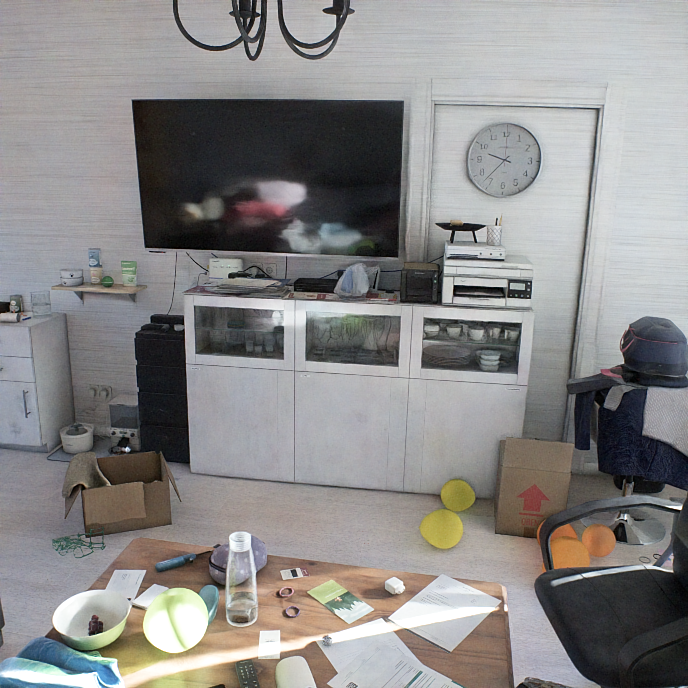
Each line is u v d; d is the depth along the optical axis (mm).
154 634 1596
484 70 3334
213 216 3576
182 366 3607
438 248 3630
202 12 3449
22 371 3691
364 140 3324
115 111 3647
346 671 1626
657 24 3166
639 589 1894
